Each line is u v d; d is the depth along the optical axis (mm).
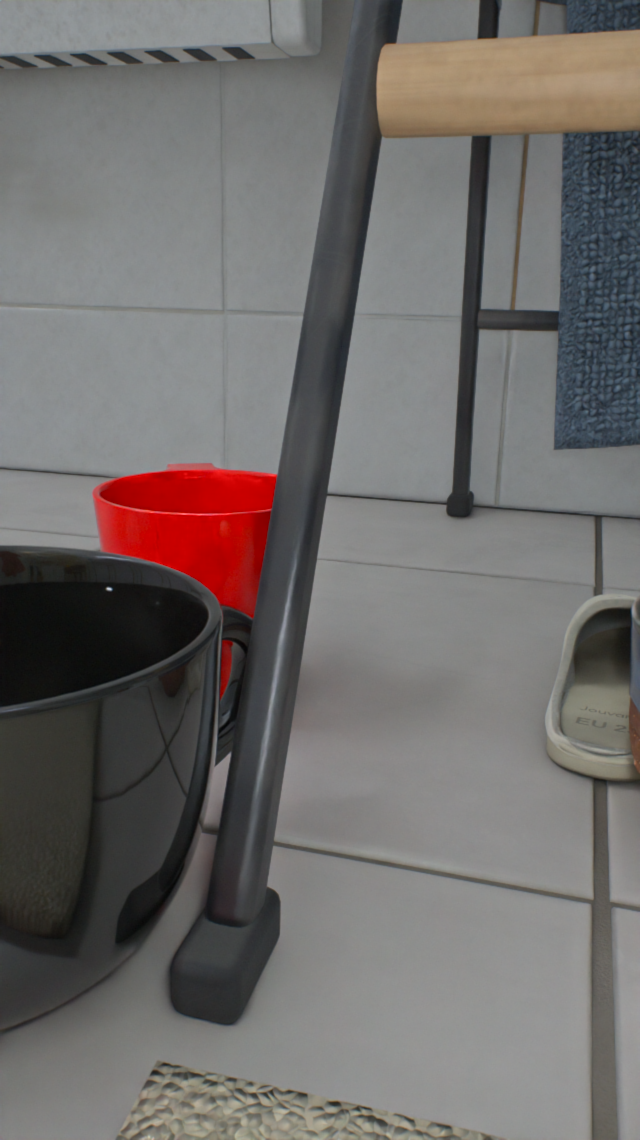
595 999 223
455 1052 204
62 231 759
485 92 248
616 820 295
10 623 270
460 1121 188
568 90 243
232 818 222
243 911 217
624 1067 202
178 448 783
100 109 724
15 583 268
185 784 200
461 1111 190
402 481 737
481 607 492
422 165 671
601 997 224
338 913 248
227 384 756
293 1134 169
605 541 629
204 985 206
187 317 750
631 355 555
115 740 177
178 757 195
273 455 761
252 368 746
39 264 772
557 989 223
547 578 544
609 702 359
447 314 694
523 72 244
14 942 177
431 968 229
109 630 264
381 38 261
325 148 686
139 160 726
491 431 708
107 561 264
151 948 234
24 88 736
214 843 278
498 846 280
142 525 320
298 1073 198
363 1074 198
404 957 232
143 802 188
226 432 768
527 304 677
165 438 784
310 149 689
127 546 327
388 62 253
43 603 269
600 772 314
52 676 273
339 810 297
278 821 290
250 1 591
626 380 557
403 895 256
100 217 747
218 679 215
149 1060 201
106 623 264
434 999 219
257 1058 202
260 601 232
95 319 772
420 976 226
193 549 319
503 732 352
